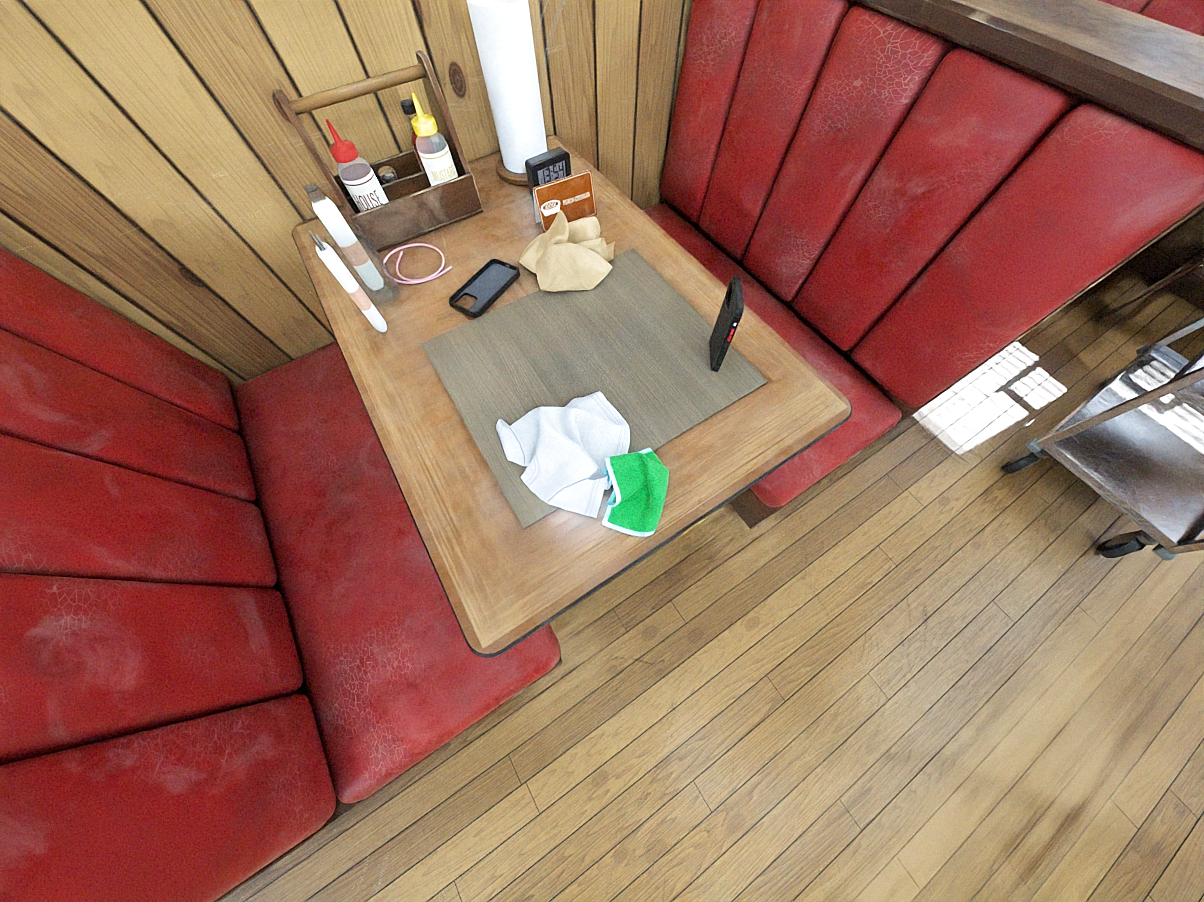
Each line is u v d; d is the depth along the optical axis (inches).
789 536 51.42
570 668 45.07
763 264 44.57
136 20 22.72
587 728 42.53
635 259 31.79
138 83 24.50
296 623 31.15
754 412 25.52
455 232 33.82
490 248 32.84
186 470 29.43
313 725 26.99
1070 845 37.60
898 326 35.35
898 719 42.46
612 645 46.07
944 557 49.96
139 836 16.39
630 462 23.06
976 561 49.68
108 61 23.26
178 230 30.94
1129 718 42.06
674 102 45.64
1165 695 42.92
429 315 29.60
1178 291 69.30
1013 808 38.95
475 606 20.55
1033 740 41.39
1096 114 21.37
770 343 28.01
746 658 45.29
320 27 26.90
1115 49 20.86
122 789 16.75
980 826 38.40
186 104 26.26
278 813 21.79
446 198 32.36
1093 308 68.42
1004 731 41.80
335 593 31.91
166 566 24.11
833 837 38.26
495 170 37.84
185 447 30.50
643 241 32.98
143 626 21.05
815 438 24.63
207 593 25.44
